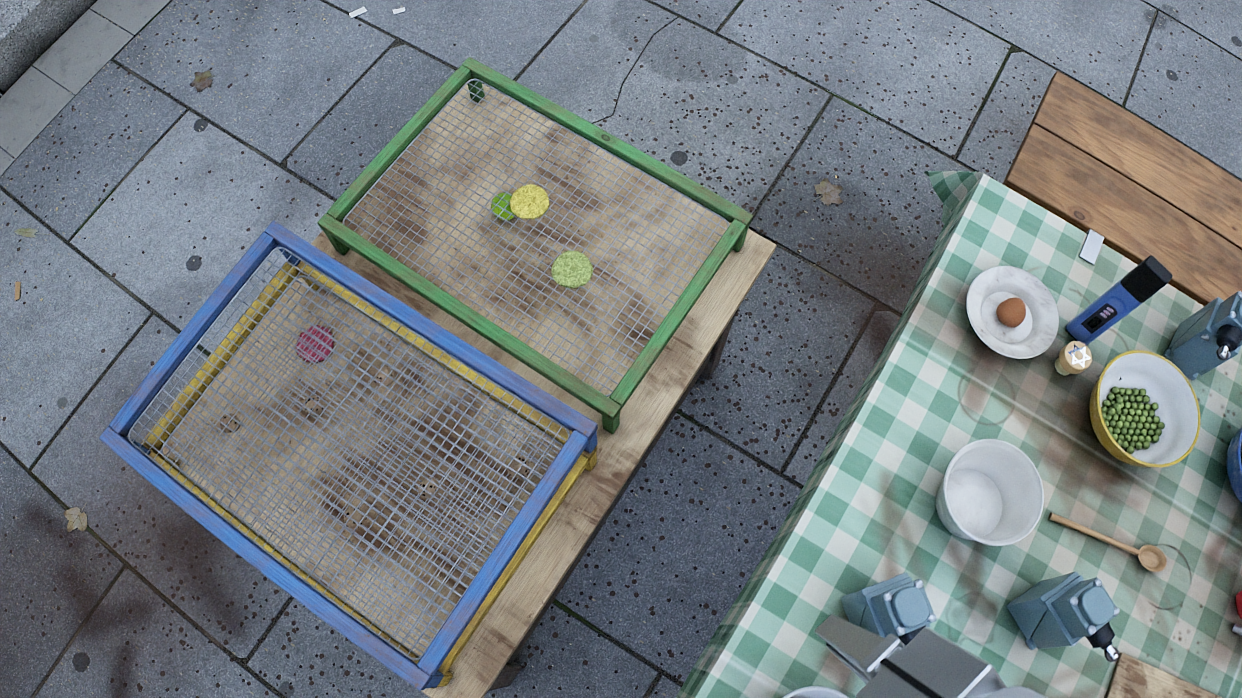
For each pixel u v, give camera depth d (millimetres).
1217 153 1773
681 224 1145
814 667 695
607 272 1044
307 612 1383
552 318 1092
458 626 798
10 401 1508
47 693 1310
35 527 1419
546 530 992
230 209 1672
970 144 1756
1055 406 784
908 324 814
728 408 1531
